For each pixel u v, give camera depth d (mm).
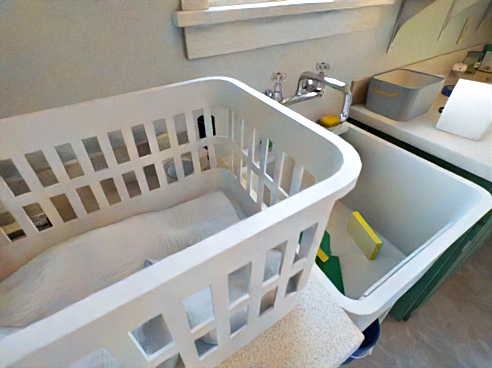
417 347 1141
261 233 178
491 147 738
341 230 975
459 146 750
